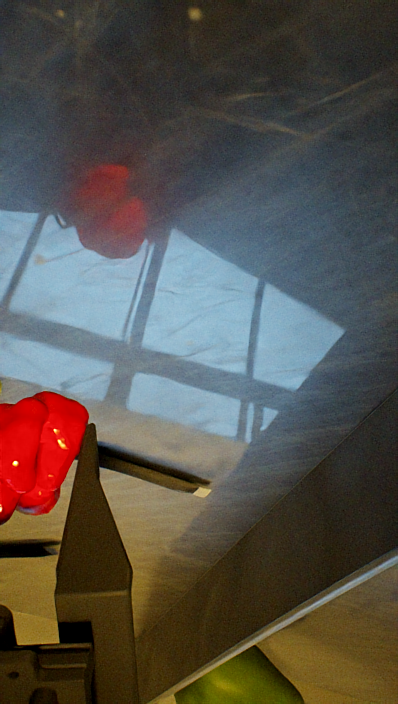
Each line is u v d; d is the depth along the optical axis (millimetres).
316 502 351
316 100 192
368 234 229
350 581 293
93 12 183
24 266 271
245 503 423
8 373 341
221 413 340
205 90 195
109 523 210
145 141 212
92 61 194
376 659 643
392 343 273
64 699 177
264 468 381
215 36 182
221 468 390
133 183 227
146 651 681
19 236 257
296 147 205
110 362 318
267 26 178
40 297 286
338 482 331
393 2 169
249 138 205
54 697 175
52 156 223
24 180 234
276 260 245
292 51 182
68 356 320
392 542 266
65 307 289
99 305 284
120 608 189
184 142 210
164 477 402
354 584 292
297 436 346
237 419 342
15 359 329
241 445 364
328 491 340
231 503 427
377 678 693
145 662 671
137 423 363
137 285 270
